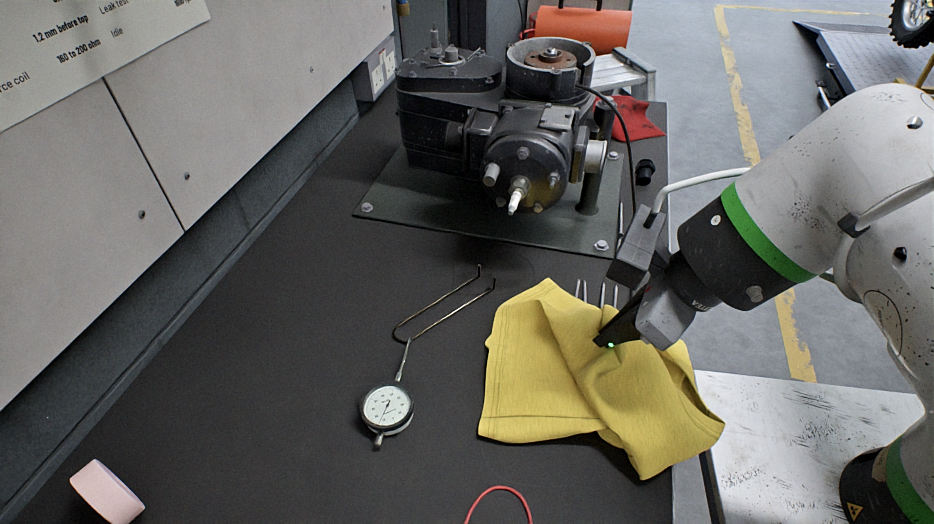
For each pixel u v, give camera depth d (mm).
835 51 2986
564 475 527
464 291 719
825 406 630
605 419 527
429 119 785
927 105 344
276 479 532
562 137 634
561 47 762
